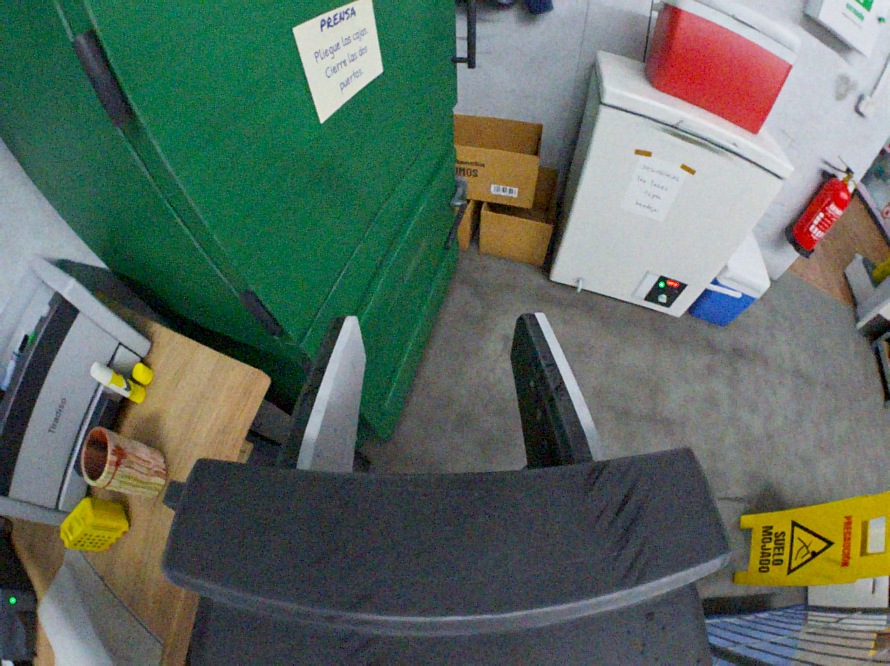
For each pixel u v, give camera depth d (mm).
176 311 575
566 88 1082
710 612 689
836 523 451
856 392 989
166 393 376
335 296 522
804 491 828
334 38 295
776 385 1080
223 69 190
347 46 324
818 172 778
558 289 1349
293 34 239
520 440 1067
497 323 1280
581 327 1261
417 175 708
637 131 686
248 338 522
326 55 299
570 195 1092
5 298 264
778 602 623
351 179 463
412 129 605
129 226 294
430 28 503
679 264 995
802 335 1191
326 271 476
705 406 1073
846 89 423
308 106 316
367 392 766
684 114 585
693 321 1257
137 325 437
